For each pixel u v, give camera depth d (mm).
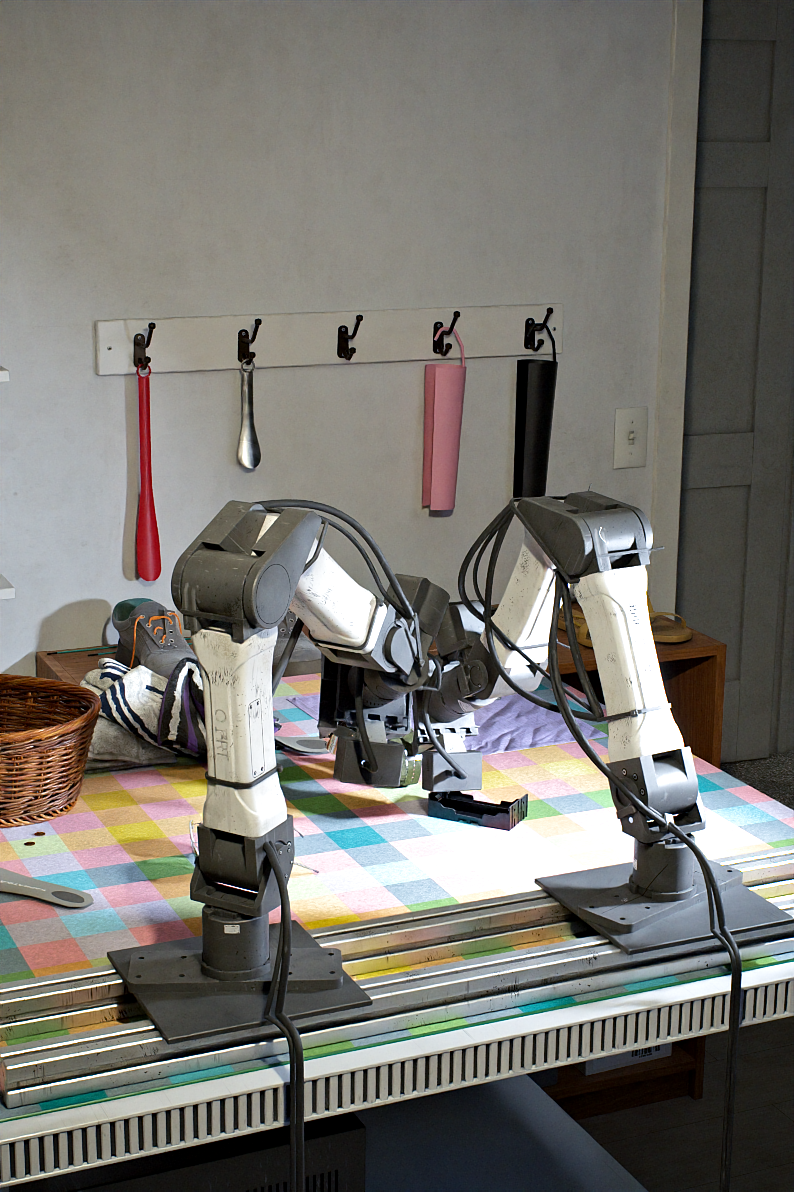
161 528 3290
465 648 2236
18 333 3113
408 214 3338
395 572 3490
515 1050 1833
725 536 5149
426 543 3502
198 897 1811
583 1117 3460
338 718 2075
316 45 3202
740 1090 3566
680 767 1997
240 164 3197
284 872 1804
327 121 3240
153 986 1792
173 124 3136
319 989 1804
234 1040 1761
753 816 2383
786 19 4836
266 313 3276
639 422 3617
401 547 3483
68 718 2443
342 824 2343
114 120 3096
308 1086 1747
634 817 1975
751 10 4796
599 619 2010
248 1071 1753
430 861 2232
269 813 1785
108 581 3273
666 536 3692
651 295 3571
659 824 1968
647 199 3521
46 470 3185
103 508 3240
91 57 3058
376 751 2056
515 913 2001
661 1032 1902
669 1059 3512
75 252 3120
